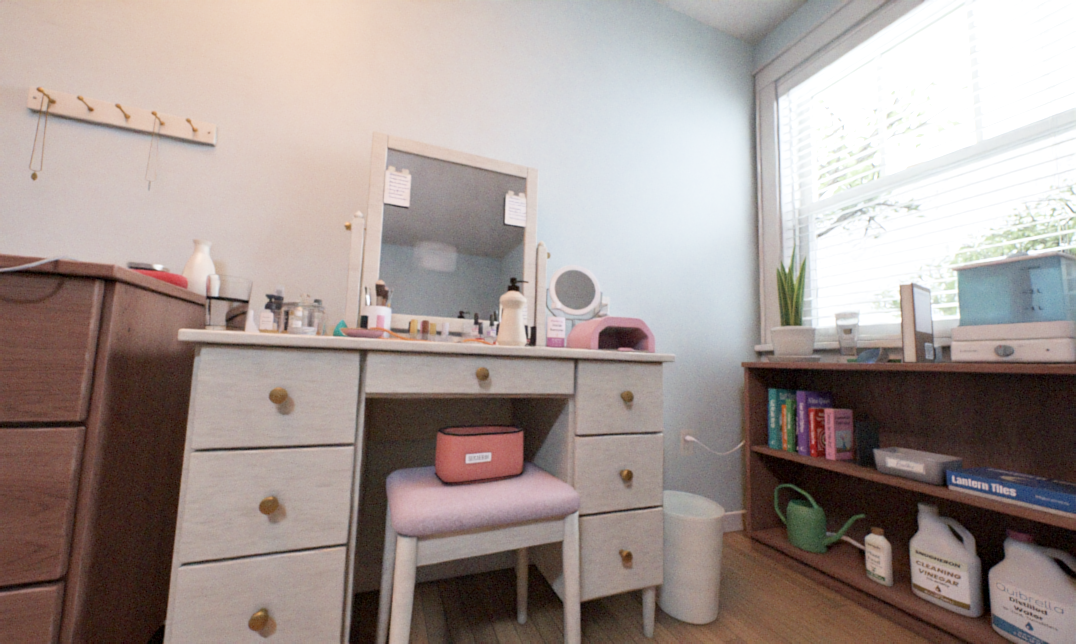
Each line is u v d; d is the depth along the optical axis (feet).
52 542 1.821
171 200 3.350
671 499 4.040
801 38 5.433
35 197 3.039
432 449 3.988
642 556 3.057
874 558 3.705
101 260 3.155
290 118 3.732
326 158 3.822
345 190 3.865
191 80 3.465
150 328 2.333
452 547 2.255
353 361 2.404
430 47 4.289
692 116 5.646
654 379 3.221
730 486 5.401
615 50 5.221
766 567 4.362
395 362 2.493
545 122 4.749
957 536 3.703
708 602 3.352
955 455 3.749
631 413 3.116
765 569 4.317
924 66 4.221
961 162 3.963
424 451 3.958
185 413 2.817
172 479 2.696
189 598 2.037
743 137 6.004
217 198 3.472
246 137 3.588
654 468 3.158
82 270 1.891
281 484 2.222
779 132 5.747
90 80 3.211
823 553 4.236
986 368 2.942
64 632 1.856
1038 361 2.791
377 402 3.767
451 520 2.201
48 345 1.864
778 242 5.607
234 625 2.098
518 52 4.683
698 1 5.525
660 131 5.405
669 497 4.045
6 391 1.802
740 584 3.999
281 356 2.267
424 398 3.929
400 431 3.824
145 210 3.281
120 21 3.312
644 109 5.329
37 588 1.797
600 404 3.018
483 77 4.493
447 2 4.399
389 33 4.136
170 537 2.719
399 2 4.199
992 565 3.483
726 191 5.786
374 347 2.409
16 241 2.982
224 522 2.114
